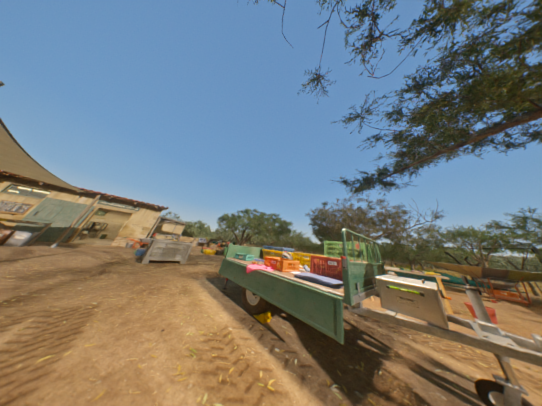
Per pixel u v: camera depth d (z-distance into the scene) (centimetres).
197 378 74.4
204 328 116.7
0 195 470.0
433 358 112.5
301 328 133.7
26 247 360.6
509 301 395.1
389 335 139.7
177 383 70.7
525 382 98.5
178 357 85.8
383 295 104.3
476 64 138.8
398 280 107.3
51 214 514.3
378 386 82.0
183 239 1269.7
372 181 340.7
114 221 1008.4
